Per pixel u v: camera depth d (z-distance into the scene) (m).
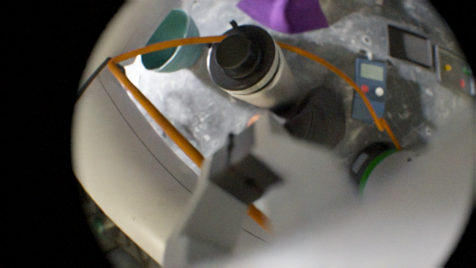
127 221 0.097
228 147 0.058
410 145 0.319
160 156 0.128
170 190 0.119
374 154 0.294
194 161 0.094
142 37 0.118
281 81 0.194
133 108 0.132
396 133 0.325
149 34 0.127
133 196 0.100
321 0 0.334
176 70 0.352
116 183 0.095
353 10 0.322
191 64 0.397
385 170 0.212
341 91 0.343
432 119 0.303
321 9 0.335
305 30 0.347
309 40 0.348
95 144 0.089
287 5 0.323
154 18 0.111
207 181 0.051
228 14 0.381
